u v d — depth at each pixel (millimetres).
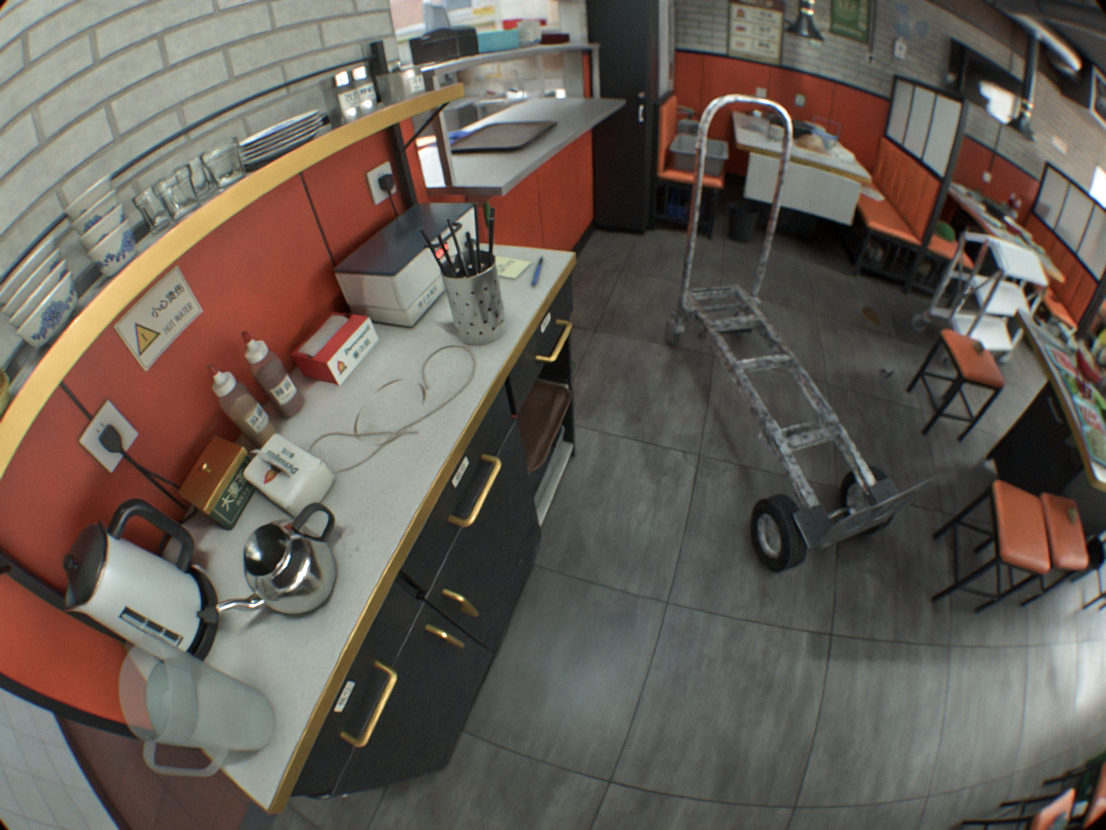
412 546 573
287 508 520
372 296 794
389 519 562
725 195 3265
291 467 552
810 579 1219
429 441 647
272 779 312
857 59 2014
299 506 538
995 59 1104
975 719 685
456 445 640
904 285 2231
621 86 1955
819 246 2665
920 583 1111
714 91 2850
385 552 530
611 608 1247
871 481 1136
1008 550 723
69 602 247
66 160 211
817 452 1544
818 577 1218
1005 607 917
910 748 731
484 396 700
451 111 3132
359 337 767
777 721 936
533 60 3125
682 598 1245
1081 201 1045
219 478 525
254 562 470
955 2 956
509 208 1571
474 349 778
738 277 2373
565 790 882
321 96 622
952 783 556
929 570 1133
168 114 347
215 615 420
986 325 1659
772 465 1529
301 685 405
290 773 328
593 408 1778
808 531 1057
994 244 1237
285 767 327
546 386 1306
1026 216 1952
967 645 892
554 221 2067
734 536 1362
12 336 211
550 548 1397
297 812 766
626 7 1552
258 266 649
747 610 1189
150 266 299
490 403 726
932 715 778
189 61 325
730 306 1907
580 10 1574
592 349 2013
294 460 560
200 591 451
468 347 783
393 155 895
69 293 237
